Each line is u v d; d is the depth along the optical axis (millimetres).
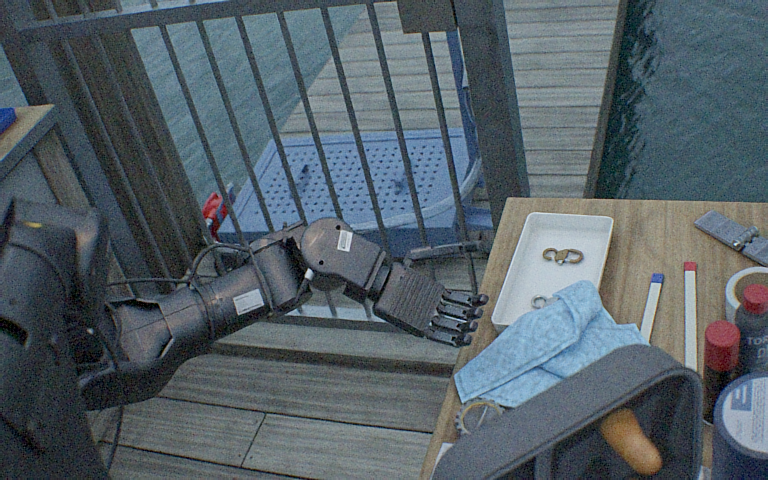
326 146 3022
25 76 2141
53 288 703
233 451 2279
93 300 810
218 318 1121
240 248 1149
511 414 777
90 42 2504
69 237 773
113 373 1013
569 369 1161
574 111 3164
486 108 1766
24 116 2062
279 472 2189
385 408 2277
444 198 2615
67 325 857
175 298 1114
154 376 1075
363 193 2744
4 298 640
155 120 2807
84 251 787
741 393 913
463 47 1691
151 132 2774
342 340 2515
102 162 2749
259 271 1155
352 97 3640
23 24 2070
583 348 1173
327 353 2491
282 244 1174
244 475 2208
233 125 2064
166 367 1090
